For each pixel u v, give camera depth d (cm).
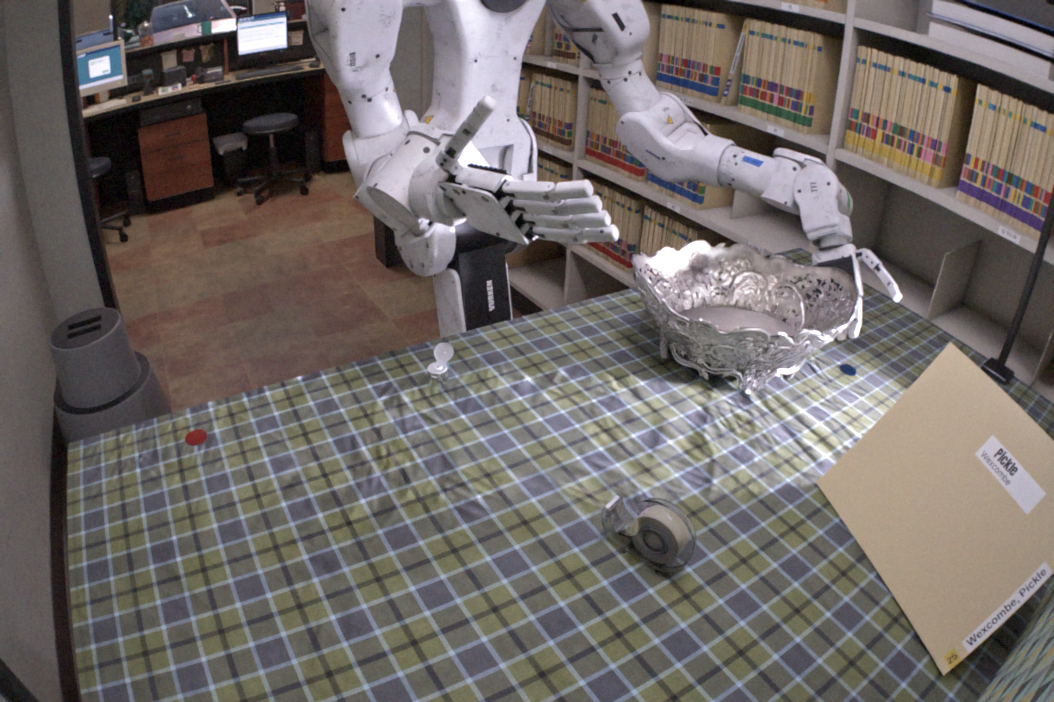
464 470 73.6
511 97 100.8
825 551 63.2
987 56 84.1
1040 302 113.0
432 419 81.1
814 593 58.5
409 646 53.7
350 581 59.4
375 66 86.0
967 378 60.9
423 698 49.3
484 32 90.5
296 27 402.9
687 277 99.5
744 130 163.3
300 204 372.4
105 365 169.2
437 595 58.7
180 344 238.6
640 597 59.1
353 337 246.5
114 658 47.8
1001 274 121.3
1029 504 48.4
